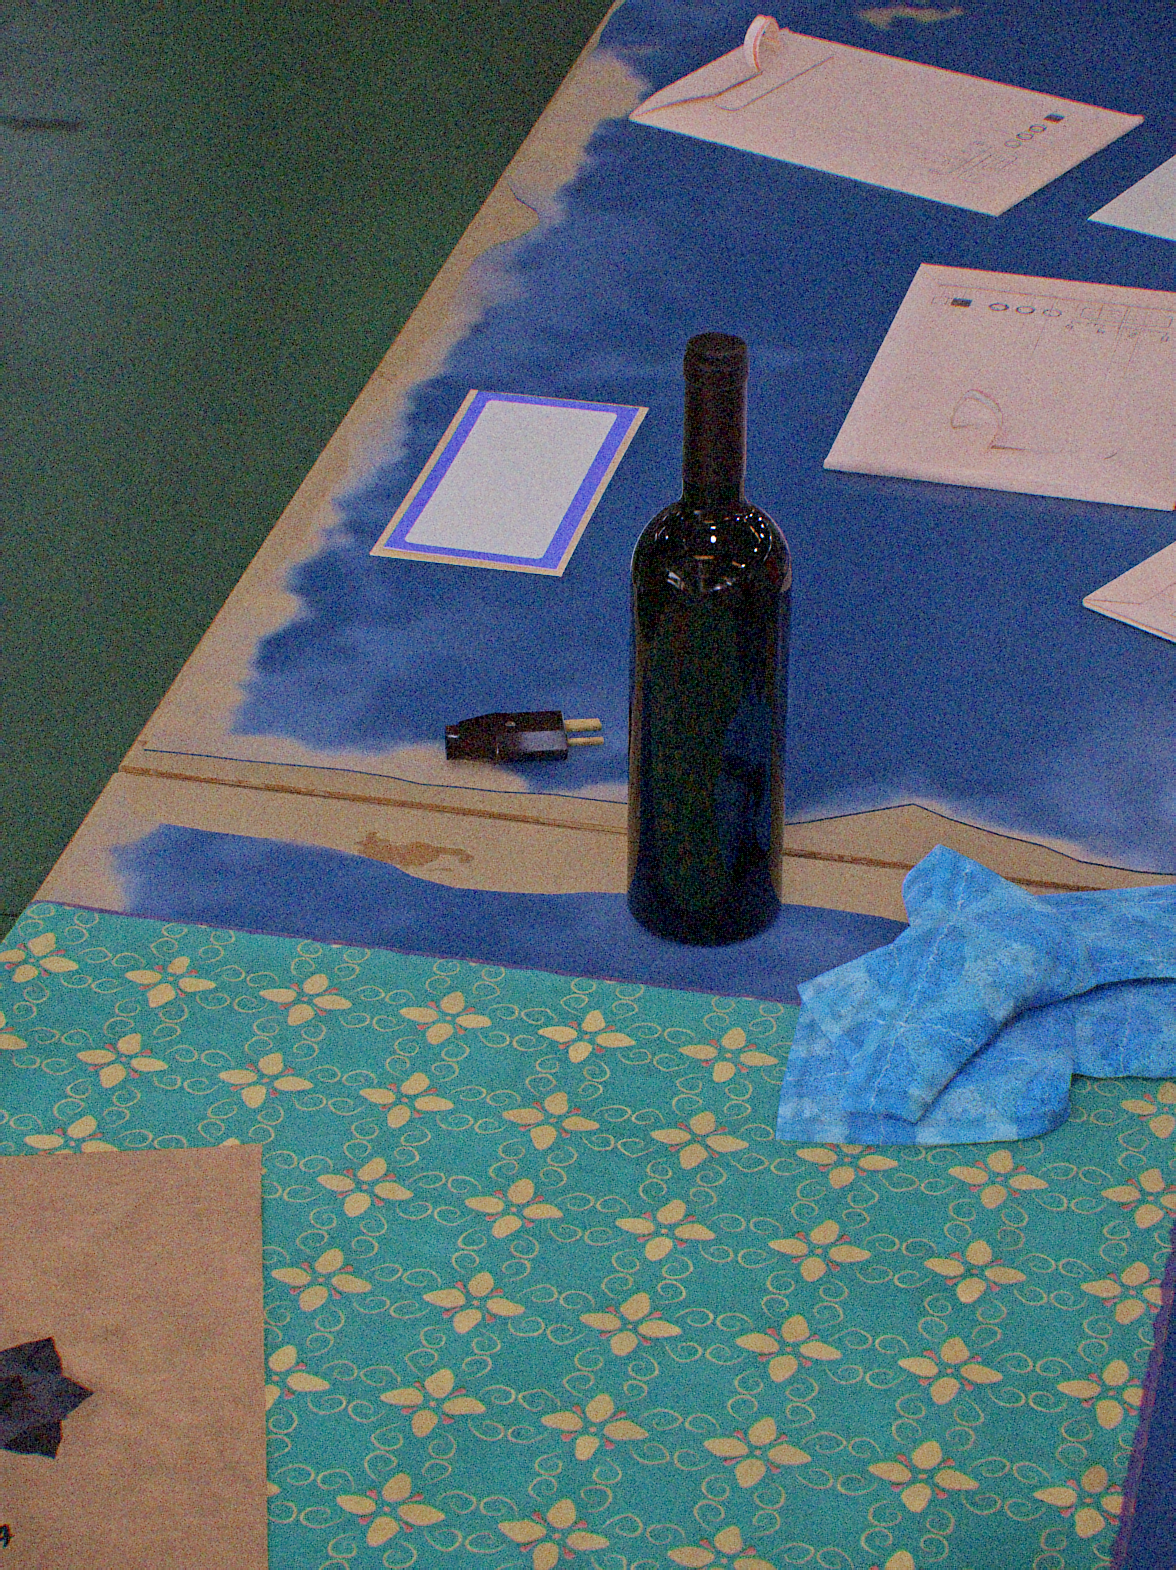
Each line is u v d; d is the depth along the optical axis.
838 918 1.927
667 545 1.809
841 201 2.683
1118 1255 1.701
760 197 2.689
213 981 1.877
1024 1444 1.596
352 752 2.059
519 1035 1.840
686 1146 1.766
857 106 2.814
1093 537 2.268
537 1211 1.726
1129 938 1.878
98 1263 1.691
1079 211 2.670
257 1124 1.779
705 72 2.857
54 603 3.784
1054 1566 1.535
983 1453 1.591
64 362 4.242
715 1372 1.633
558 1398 1.619
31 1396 1.617
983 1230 1.715
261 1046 1.831
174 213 4.587
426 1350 1.645
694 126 2.786
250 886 1.949
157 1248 1.700
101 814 2.008
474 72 4.971
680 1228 1.716
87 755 3.543
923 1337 1.653
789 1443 1.596
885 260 2.600
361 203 4.614
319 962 1.891
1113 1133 1.776
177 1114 1.786
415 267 4.459
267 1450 1.591
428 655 2.147
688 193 2.694
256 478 4.010
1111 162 2.744
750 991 1.873
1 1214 1.720
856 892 1.949
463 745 2.041
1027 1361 1.640
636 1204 1.730
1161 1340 1.652
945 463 2.323
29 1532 1.547
